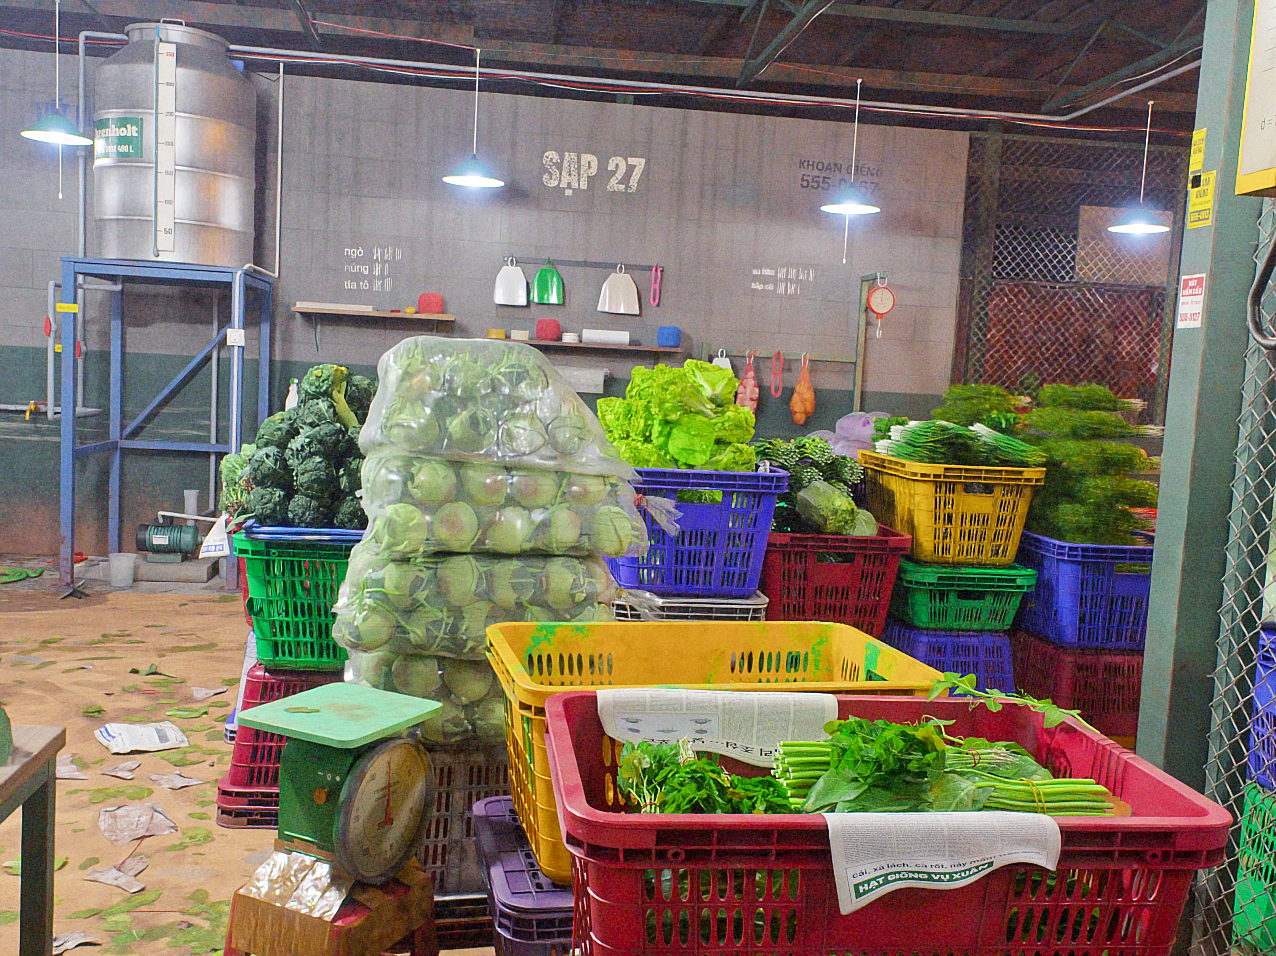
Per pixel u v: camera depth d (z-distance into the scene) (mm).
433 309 6416
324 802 1932
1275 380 2212
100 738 3472
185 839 2801
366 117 6413
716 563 2998
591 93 9617
